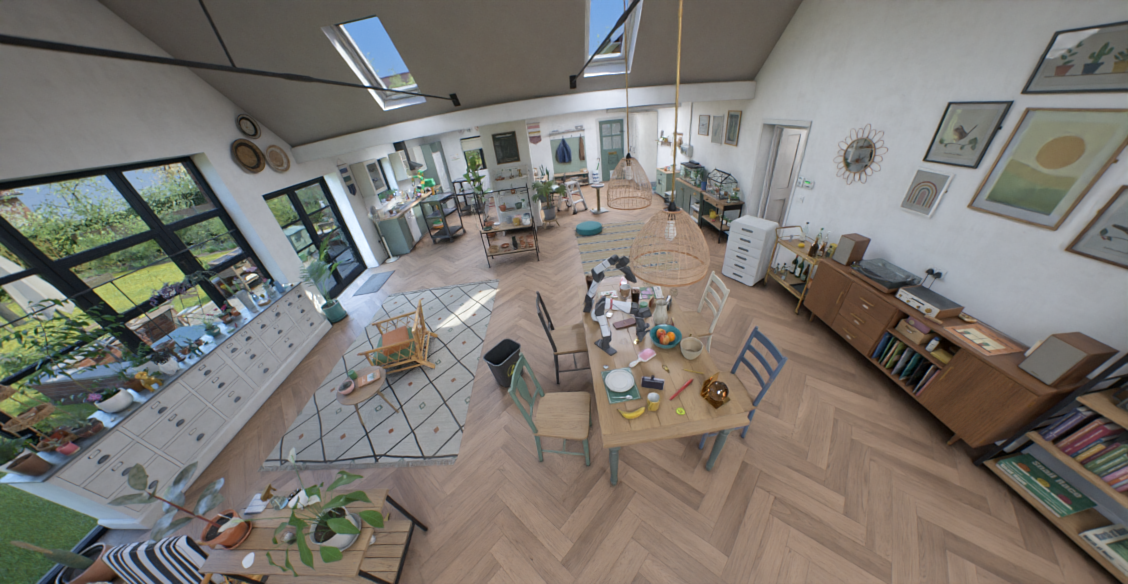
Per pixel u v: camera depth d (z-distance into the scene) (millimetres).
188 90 2804
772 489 1909
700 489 1996
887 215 2528
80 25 1992
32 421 1635
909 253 2375
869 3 2294
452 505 2096
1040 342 1515
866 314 2467
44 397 3777
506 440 2535
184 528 2015
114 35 2202
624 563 1690
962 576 1332
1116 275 1266
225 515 1388
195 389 2517
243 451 2613
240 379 2959
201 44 2613
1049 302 1534
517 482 2211
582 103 4137
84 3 2011
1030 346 1639
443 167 9169
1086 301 1382
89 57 2049
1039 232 1545
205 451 2498
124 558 1304
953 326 1890
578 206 8076
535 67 3632
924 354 2014
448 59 3350
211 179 3131
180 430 2348
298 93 3387
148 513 2016
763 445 2184
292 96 3407
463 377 3226
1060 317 1492
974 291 1926
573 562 1727
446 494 2170
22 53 1706
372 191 5878
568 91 4075
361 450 2544
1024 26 1445
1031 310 1621
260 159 3624
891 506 1676
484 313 4233
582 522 1923
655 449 2307
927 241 2214
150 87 2470
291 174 4172
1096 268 1333
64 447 1667
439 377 3260
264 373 3250
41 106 1797
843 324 2734
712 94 4108
